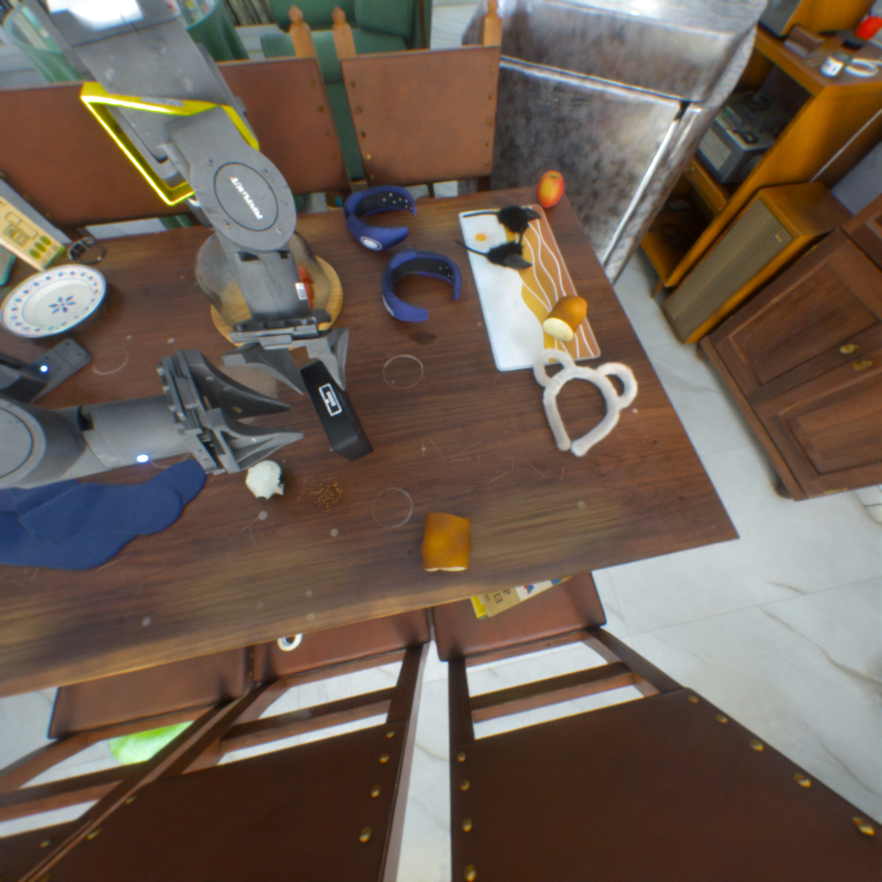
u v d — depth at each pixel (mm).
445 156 766
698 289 1336
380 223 682
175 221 1591
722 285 1232
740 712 971
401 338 566
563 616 654
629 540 436
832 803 249
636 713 382
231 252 253
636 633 1050
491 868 249
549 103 735
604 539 437
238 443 304
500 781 325
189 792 344
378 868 232
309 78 628
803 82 868
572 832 265
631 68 636
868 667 1016
